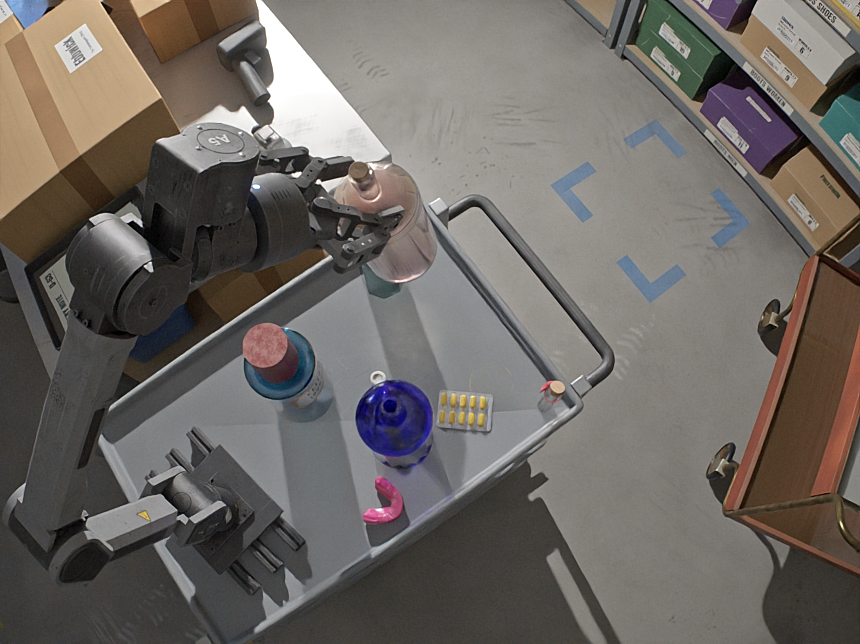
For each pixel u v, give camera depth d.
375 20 2.278
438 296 1.042
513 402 0.992
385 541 0.927
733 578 1.696
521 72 2.204
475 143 2.110
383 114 2.144
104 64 0.977
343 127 1.103
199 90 1.132
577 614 1.675
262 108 1.117
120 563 1.696
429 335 1.023
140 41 1.177
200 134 0.436
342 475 0.957
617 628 1.661
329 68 2.206
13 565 1.674
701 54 1.897
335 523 0.936
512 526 1.750
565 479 1.789
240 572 0.891
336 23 2.274
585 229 2.019
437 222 1.057
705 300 1.952
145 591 1.674
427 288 1.046
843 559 1.412
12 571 1.668
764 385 1.870
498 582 1.704
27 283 1.015
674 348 1.905
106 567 1.690
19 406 1.831
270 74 1.141
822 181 1.860
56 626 1.624
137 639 1.628
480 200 1.116
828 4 1.333
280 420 0.981
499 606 1.683
